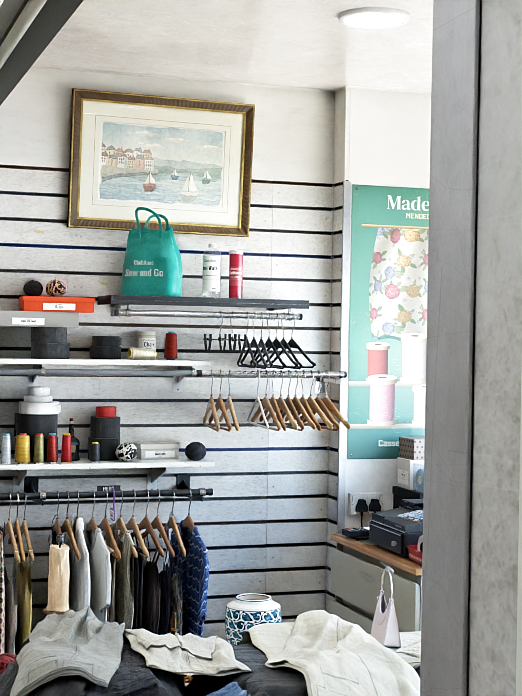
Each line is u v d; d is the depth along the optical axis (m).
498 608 0.504
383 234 5.362
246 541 5.321
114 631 3.321
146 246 4.998
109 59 4.878
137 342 5.164
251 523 5.327
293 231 5.385
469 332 0.524
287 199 5.359
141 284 4.998
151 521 5.191
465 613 0.525
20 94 5.004
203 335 5.251
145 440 5.179
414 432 5.419
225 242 5.276
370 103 5.340
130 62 4.924
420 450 5.244
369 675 3.142
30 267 5.025
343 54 4.719
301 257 5.382
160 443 5.106
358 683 3.100
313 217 5.397
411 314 5.408
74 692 2.969
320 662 3.108
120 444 4.968
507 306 0.500
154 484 5.190
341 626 3.493
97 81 5.100
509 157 0.501
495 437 0.508
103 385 5.122
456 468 0.532
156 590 4.757
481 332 0.520
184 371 4.982
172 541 5.140
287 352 5.010
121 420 5.147
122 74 5.129
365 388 5.345
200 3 4.029
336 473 5.382
